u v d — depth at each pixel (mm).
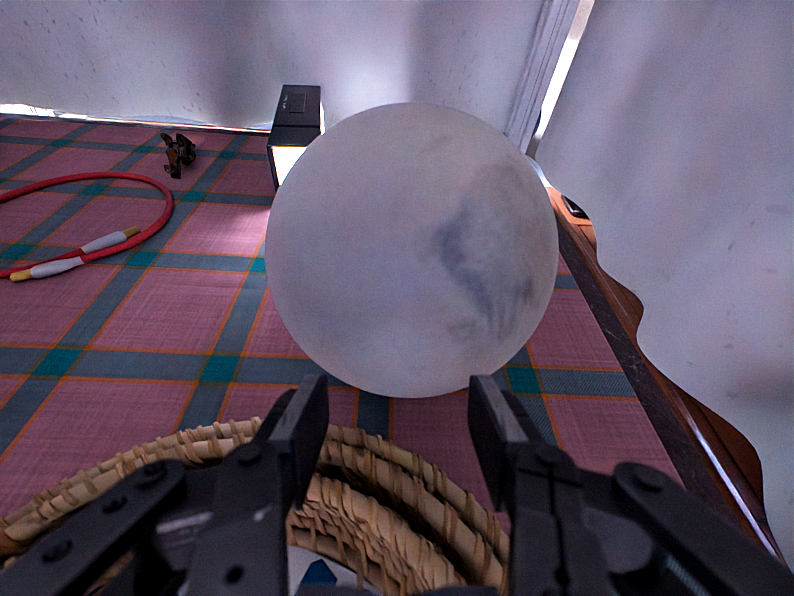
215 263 292
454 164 121
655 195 269
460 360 136
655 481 66
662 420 221
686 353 230
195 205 350
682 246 260
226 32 425
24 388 204
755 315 192
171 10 406
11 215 317
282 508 77
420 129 128
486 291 123
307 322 139
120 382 211
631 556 66
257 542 50
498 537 137
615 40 332
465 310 123
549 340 259
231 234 321
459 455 195
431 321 123
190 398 207
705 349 219
